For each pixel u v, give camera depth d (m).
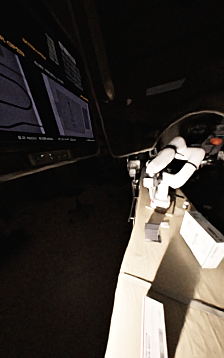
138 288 0.314
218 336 0.228
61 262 1.096
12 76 0.409
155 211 0.653
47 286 0.912
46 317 0.743
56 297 0.839
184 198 0.769
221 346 0.217
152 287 0.312
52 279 0.958
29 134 0.476
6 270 1.063
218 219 1.479
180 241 0.448
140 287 0.315
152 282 0.324
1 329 0.708
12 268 1.077
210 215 1.566
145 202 0.759
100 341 0.635
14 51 0.412
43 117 0.538
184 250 0.411
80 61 0.820
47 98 0.557
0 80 0.376
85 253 1.168
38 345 0.638
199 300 0.281
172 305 0.276
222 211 1.643
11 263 1.127
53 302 0.813
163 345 0.196
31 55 0.473
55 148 0.620
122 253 1.136
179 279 0.326
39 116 0.518
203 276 0.329
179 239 0.458
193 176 2.241
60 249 1.239
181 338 0.229
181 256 0.391
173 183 0.512
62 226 1.605
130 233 1.380
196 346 0.219
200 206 1.791
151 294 0.299
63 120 0.670
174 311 0.266
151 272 0.349
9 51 0.397
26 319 0.741
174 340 0.228
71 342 0.639
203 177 2.085
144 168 2.015
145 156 3.925
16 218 1.895
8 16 0.391
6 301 0.840
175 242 0.445
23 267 1.078
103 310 0.753
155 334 0.208
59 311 0.765
